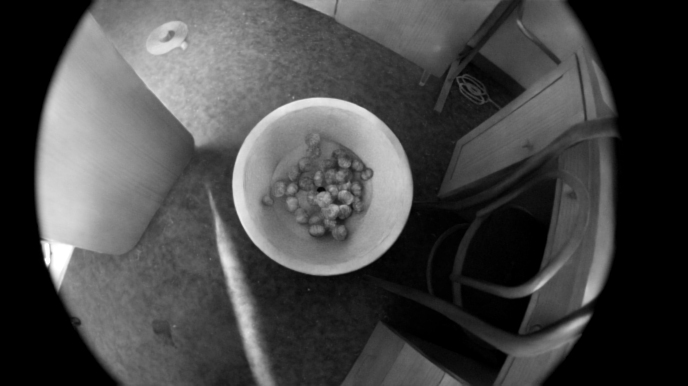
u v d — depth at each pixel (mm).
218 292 843
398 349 609
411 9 826
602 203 274
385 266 952
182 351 755
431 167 1094
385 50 1245
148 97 641
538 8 807
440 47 907
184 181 932
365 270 939
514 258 549
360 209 924
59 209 463
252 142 808
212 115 1021
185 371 732
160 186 852
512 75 1227
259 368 784
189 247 870
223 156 981
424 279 957
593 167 311
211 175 954
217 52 1111
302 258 745
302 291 888
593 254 247
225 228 910
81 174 513
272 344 819
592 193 295
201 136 990
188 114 1008
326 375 809
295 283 893
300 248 844
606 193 282
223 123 1018
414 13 835
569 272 292
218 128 1009
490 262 538
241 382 757
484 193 596
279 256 724
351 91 1142
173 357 740
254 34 1166
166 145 799
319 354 830
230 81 1076
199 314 809
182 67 1066
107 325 715
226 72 1086
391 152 881
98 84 464
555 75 516
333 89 1132
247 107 1052
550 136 469
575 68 429
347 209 922
